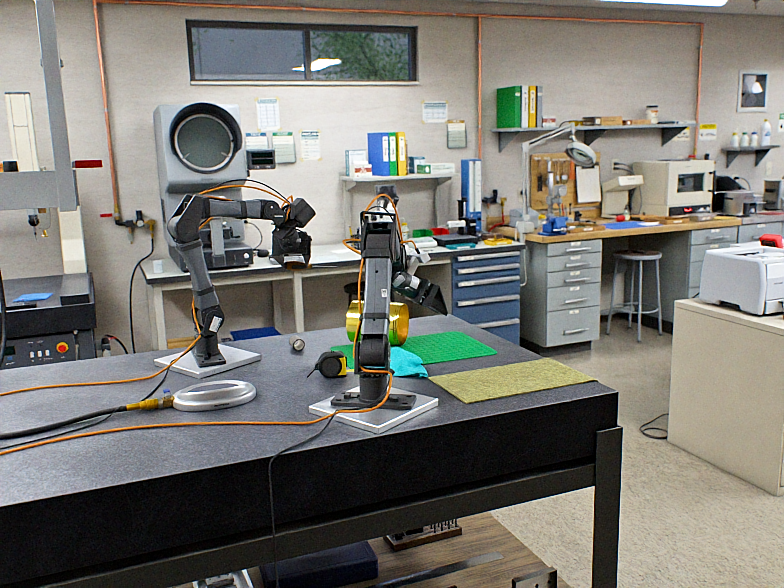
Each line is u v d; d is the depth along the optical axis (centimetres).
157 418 168.9
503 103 541.8
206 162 426.2
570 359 526.1
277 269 434.3
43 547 133.7
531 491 173.1
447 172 514.0
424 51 524.3
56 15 434.6
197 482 142.4
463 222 498.2
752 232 575.1
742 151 652.2
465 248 481.9
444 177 528.3
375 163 506.5
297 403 176.0
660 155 619.1
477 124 549.9
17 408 178.1
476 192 526.3
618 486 182.3
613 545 185.2
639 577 266.4
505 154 563.6
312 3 489.0
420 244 486.8
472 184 524.0
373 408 160.7
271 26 486.2
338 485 154.0
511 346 218.4
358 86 510.8
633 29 586.8
